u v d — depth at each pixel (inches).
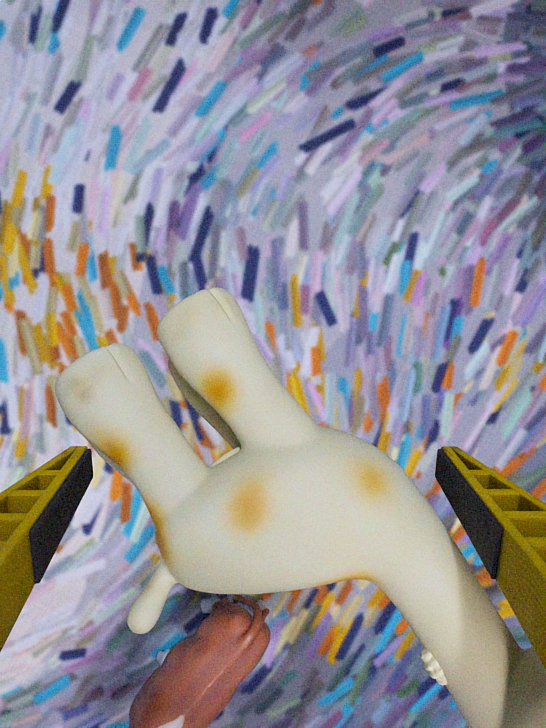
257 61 14.57
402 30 14.71
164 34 14.41
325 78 14.69
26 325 14.68
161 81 14.48
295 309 15.01
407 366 15.26
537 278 15.29
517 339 15.37
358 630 15.64
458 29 14.78
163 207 14.68
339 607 15.57
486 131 14.98
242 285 14.90
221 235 14.80
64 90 14.37
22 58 14.27
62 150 14.46
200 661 12.75
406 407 15.33
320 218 14.90
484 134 14.98
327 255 14.97
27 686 15.27
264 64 14.59
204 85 14.54
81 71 14.37
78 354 14.80
